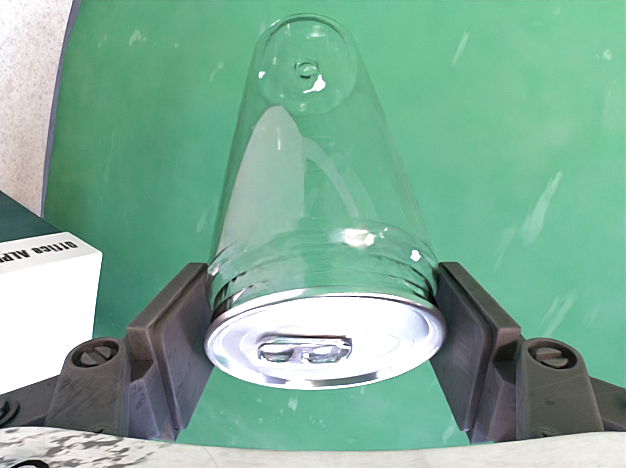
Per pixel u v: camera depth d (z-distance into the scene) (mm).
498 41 241
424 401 311
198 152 339
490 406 64
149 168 363
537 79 238
